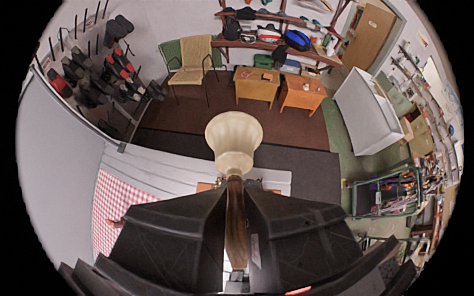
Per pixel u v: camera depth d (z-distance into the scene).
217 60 1.737
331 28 0.842
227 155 0.132
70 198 0.195
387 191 0.769
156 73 1.736
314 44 1.135
